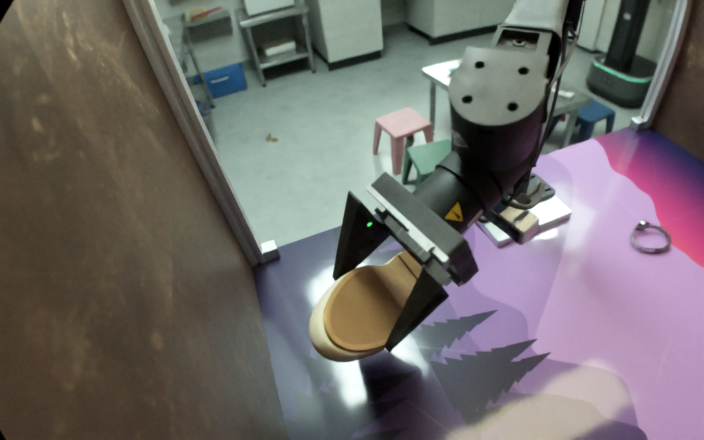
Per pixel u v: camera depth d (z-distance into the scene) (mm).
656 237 641
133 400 169
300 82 3267
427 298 257
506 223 348
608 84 2441
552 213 692
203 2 3094
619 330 528
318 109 2858
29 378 107
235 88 3253
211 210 512
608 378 481
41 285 131
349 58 3348
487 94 218
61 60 196
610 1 2653
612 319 542
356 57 3366
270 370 534
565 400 470
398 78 3099
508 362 519
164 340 230
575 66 2979
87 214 185
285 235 1912
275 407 476
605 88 2479
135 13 369
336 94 3009
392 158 2126
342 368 543
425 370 527
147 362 197
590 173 786
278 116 2852
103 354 159
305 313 617
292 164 2364
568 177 784
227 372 335
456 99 224
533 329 550
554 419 455
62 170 172
